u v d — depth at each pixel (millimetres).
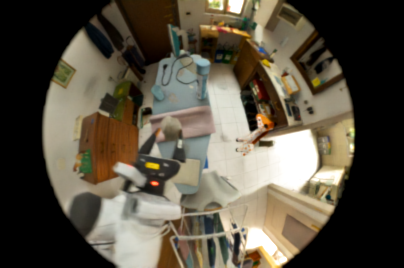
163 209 79
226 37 1225
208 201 453
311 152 1294
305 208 377
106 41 513
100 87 749
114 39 629
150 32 925
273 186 1062
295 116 572
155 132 234
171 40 438
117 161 759
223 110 1449
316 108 405
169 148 434
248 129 1389
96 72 609
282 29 382
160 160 169
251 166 1263
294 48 399
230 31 901
